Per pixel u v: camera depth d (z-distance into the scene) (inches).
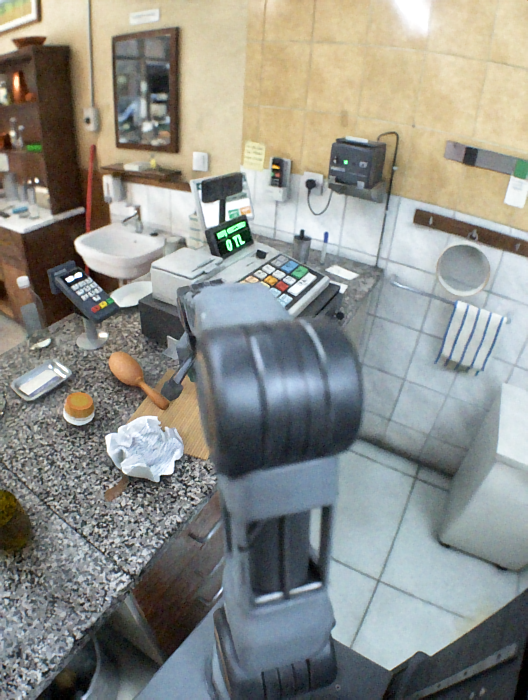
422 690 12.83
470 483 52.33
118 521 24.15
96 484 26.37
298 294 39.49
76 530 23.22
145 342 41.09
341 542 60.91
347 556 58.76
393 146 51.32
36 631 17.44
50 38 72.01
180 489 26.77
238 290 13.21
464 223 50.63
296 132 57.59
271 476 9.21
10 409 31.45
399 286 57.92
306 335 9.27
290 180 62.18
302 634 10.88
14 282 91.45
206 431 9.28
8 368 35.94
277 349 8.85
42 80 68.99
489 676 9.01
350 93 50.54
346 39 46.78
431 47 42.01
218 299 12.52
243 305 12.12
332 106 52.79
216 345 8.75
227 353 8.61
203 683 17.25
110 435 28.36
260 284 13.87
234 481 9.24
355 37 46.06
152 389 33.46
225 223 41.78
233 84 58.55
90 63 69.73
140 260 71.28
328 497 9.87
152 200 79.09
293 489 9.49
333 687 17.26
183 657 18.36
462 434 66.94
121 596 20.40
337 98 51.82
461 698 9.69
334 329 9.55
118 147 76.23
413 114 47.69
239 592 10.48
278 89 55.41
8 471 26.20
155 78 63.84
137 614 26.26
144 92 66.47
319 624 11.00
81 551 22.01
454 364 59.72
